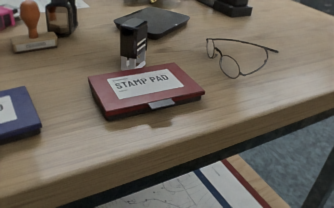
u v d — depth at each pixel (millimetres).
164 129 305
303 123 498
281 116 366
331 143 1740
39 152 264
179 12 637
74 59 418
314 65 468
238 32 563
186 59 445
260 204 940
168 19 547
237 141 345
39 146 270
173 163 307
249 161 1565
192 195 951
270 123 361
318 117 516
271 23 630
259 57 474
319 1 3386
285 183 1453
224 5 645
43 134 284
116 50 453
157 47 473
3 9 494
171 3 692
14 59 406
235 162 1094
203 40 514
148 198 928
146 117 319
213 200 940
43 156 260
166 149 289
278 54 491
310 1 3463
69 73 384
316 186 793
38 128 276
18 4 612
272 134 463
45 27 513
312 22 669
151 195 938
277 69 443
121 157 269
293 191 1413
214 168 1058
